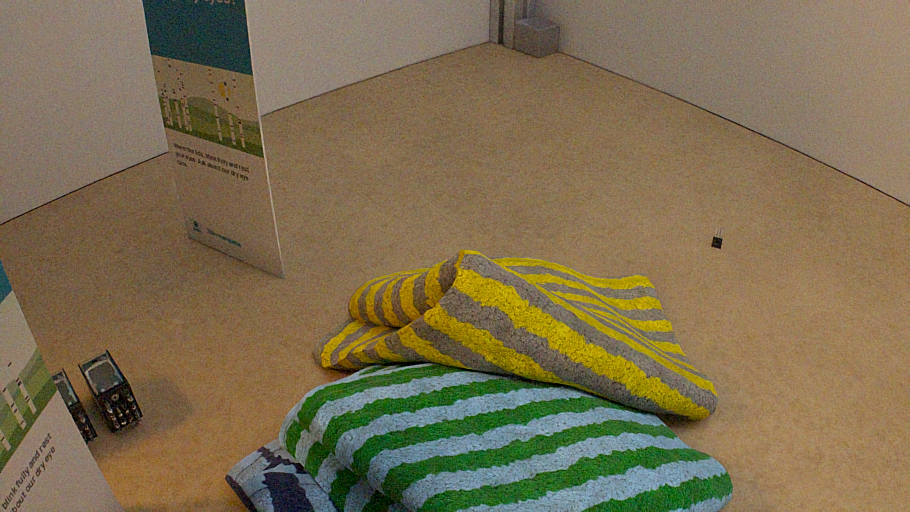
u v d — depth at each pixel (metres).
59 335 0.427
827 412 0.387
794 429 0.377
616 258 0.506
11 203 0.533
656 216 0.551
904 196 0.579
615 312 0.429
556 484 0.276
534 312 0.330
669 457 0.314
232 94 0.411
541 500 0.267
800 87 0.621
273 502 0.298
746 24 0.637
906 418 0.379
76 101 0.540
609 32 0.767
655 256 0.509
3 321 0.231
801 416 0.385
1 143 0.504
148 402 0.386
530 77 0.767
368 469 0.283
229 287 0.473
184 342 0.428
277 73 0.677
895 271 0.498
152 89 0.589
